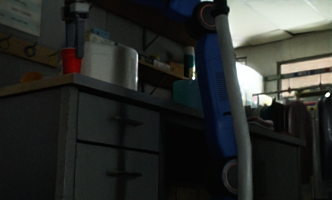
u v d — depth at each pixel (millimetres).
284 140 2795
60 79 1581
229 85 1439
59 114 1574
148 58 2840
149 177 1844
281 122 4752
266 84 7050
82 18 1656
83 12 1649
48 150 1578
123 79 1799
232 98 1426
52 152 1565
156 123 1911
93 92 1677
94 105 1649
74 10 1640
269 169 2677
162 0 1764
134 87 1821
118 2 2738
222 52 1476
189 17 1796
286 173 2853
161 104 1894
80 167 1570
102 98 1683
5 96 1756
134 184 1771
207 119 1794
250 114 5674
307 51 6769
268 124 2686
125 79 1803
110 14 2863
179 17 1803
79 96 1598
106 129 1684
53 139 1572
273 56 7055
